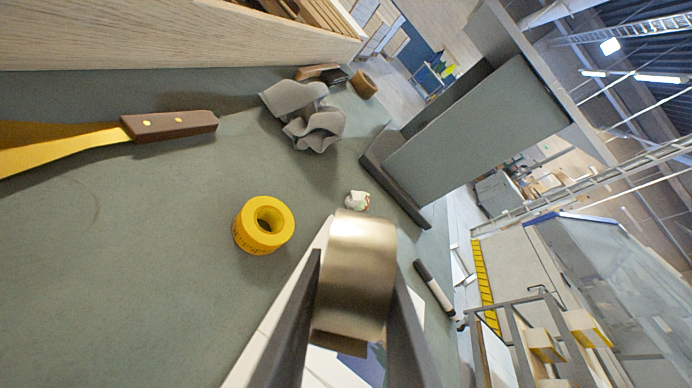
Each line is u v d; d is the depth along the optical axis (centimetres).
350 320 8.1
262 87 45.1
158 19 26.2
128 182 21.7
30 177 17.7
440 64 1035.5
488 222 364.7
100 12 21.9
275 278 26.1
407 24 1011.2
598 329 139.2
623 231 255.7
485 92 40.8
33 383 13.4
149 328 17.5
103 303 16.7
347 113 67.0
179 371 17.4
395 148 69.5
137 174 22.6
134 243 19.6
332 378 23.8
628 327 171.5
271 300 24.5
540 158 1086.2
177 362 17.5
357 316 8.0
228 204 27.1
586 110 946.7
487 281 280.9
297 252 29.9
